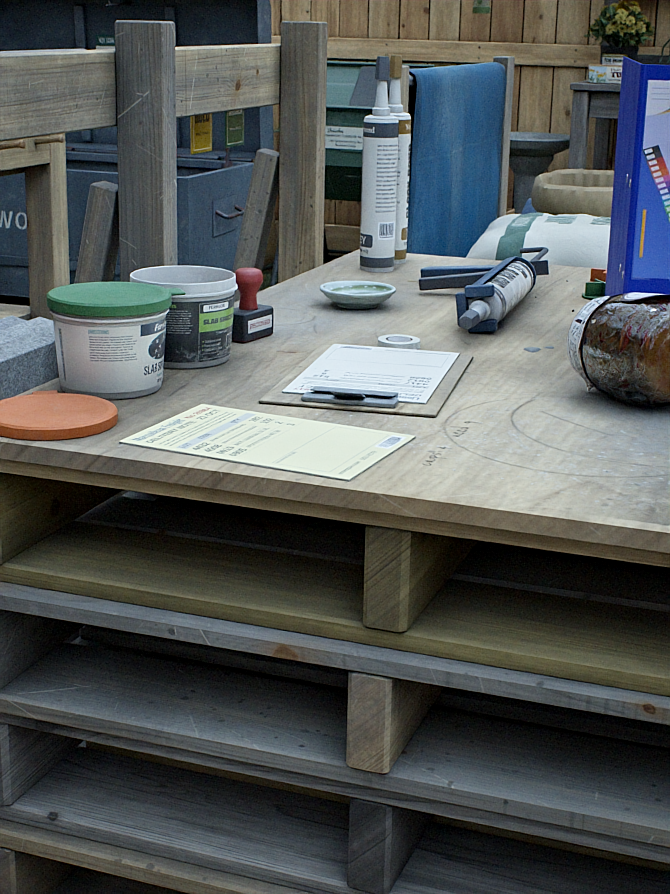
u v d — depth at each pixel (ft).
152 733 4.199
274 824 4.458
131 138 5.736
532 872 4.239
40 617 4.564
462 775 3.957
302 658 3.939
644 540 3.489
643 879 4.216
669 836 3.730
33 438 4.054
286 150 7.334
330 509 3.827
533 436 4.210
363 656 3.876
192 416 4.308
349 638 3.931
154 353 4.519
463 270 6.421
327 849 4.332
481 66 10.525
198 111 6.430
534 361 5.121
